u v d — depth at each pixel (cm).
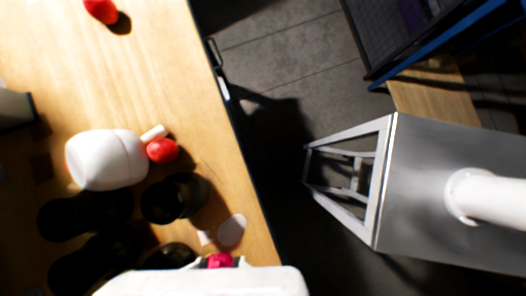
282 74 128.3
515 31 132.9
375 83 119.5
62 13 36.3
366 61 120.8
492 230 33.7
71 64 36.0
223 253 35.4
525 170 34.2
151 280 15.3
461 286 125.9
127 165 27.5
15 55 35.9
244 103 127.1
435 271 125.9
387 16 118.8
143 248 35.1
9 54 35.9
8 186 35.0
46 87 35.8
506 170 34.1
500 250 33.6
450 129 34.2
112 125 35.8
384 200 33.5
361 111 128.6
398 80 110.3
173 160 35.8
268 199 125.2
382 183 34.3
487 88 131.0
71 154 25.5
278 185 125.7
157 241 35.2
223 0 129.3
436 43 76.7
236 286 14.9
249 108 127.1
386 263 125.4
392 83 110.2
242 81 127.6
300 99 128.0
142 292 13.7
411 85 110.4
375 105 128.9
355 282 124.5
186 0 37.2
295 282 15.2
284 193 125.6
